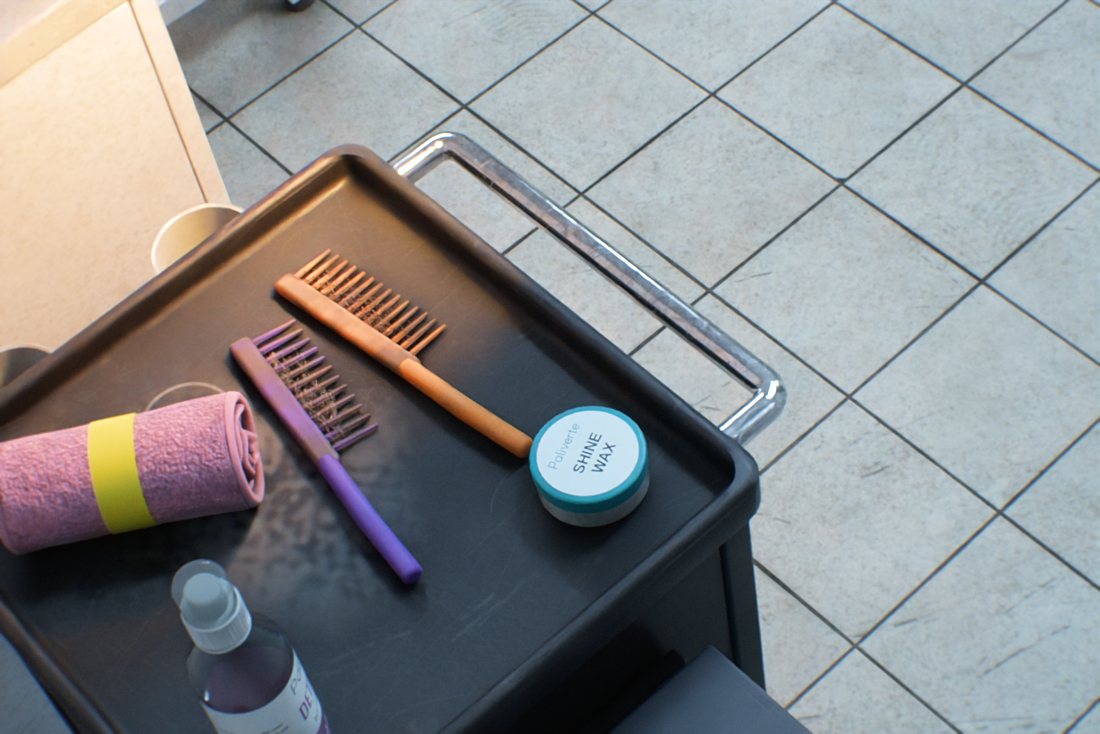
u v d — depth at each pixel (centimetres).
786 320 223.8
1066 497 206.3
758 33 249.6
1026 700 193.9
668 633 115.4
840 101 241.5
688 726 112.0
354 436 116.2
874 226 229.9
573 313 117.8
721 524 109.2
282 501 115.0
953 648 198.2
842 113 240.3
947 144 235.5
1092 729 191.2
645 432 114.6
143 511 111.4
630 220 234.8
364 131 248.4
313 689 107.8
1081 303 220.1
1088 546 202.7
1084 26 243.8
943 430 213.0
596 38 252.6
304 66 256.4
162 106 148.1
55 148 143.4
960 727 193.2
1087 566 201.4
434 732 105.4
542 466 110.8
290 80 255.2
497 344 119.5
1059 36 243.3
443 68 252.9
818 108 241.2
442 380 117.2
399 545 110.8
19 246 146.2
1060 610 199.0
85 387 121.6
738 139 240.0
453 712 106.0
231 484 111.2
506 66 251.7
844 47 246.5
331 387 119.3
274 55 258.2
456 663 107.7
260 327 122.6
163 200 153.6
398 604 110.2
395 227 125.8
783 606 203.4
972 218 228.8
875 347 220.2
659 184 237.4
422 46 255.7
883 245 228.1
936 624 200.0
